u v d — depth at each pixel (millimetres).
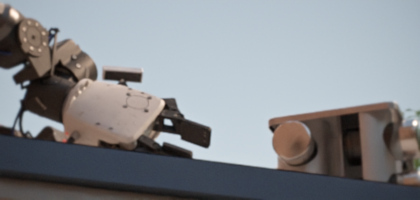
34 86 1418
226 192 879
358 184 930
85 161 842
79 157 842
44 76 1429
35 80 1422
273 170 903
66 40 1473
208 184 875
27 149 828
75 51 1479
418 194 950
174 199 870
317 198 909
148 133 1403
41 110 1419
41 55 1415
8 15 1382
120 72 2512
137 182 853
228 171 887
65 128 1392
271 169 904
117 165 851
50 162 831
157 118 1445
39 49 1411
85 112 1383
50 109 1411
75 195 840
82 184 844
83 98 1401
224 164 888
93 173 841
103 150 851
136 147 1373
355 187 928
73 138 1373
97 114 1380
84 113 1381
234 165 891
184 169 872
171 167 868
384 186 939
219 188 878
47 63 1420
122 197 854
